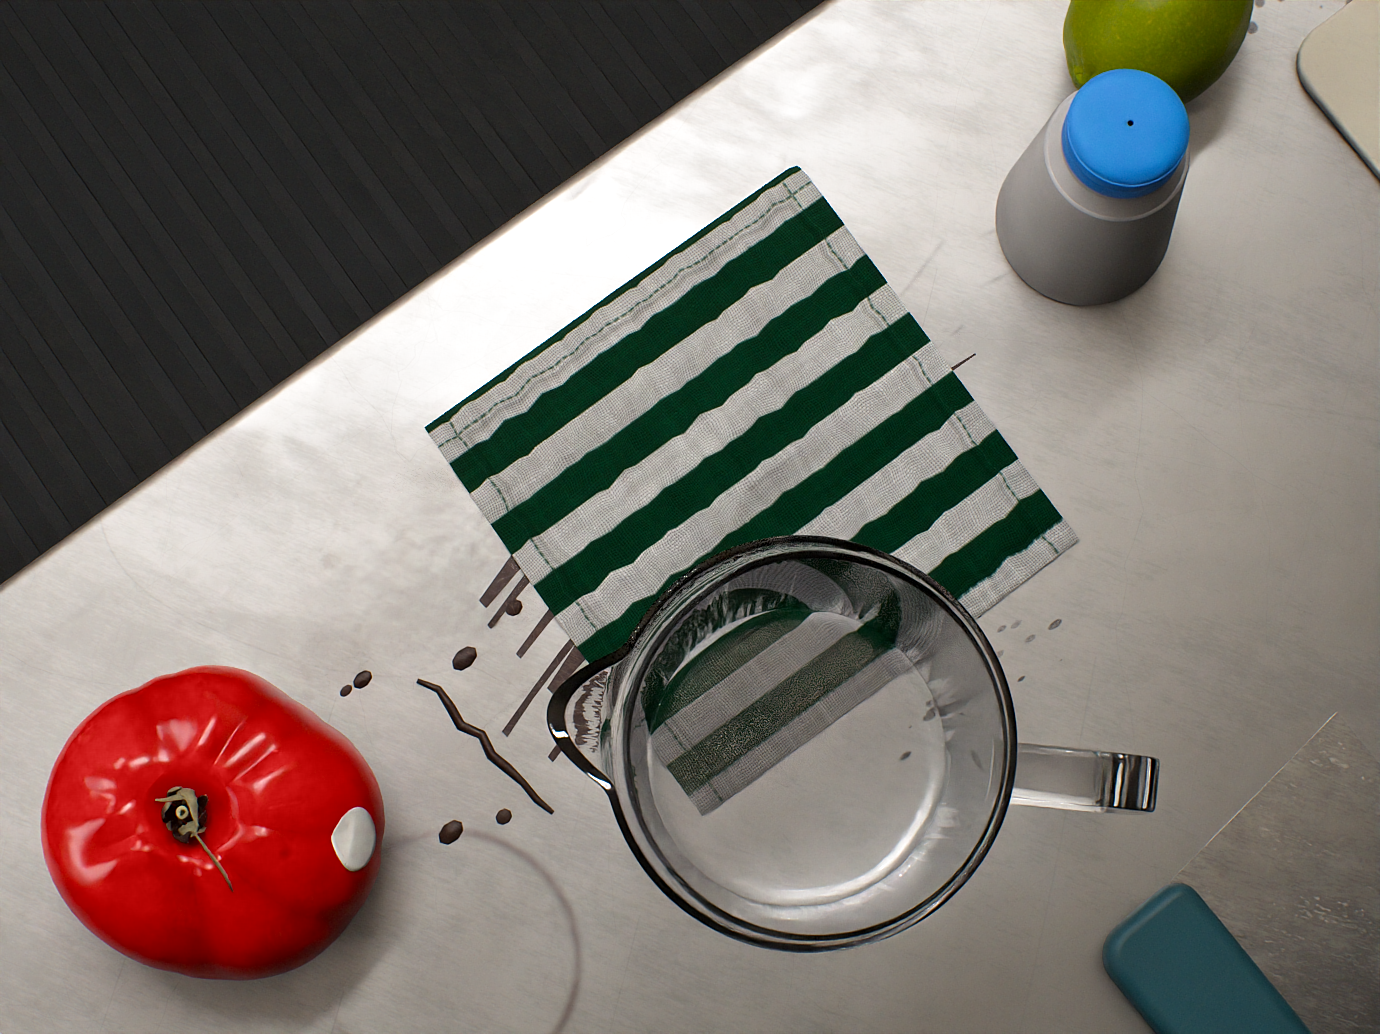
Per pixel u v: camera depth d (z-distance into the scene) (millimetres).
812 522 827
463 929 809
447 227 1772
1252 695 816
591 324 839
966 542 825
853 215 845
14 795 819
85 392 1759
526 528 828
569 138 1781
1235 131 847
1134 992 788
